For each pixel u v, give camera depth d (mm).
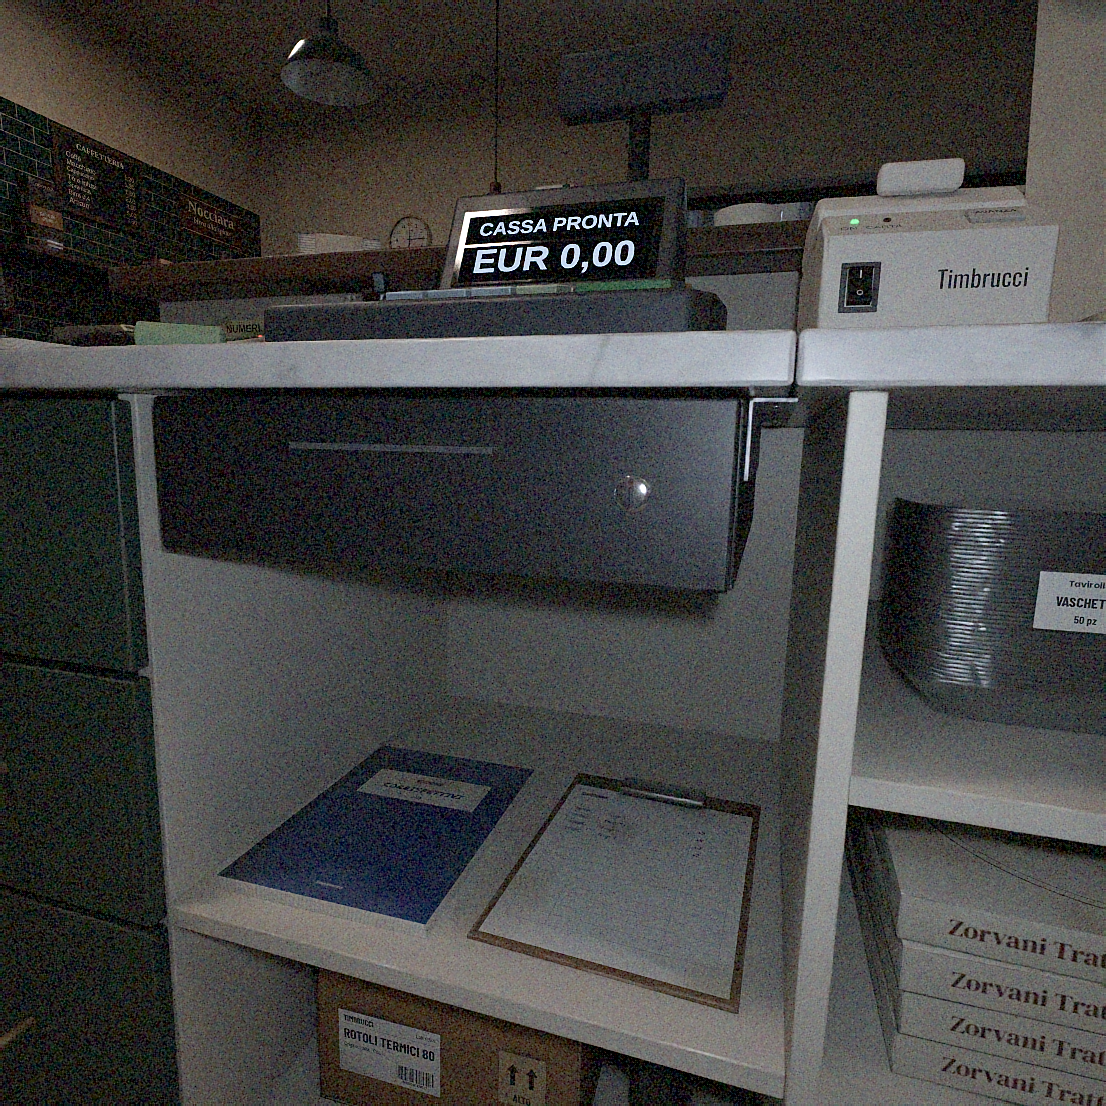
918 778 422
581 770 897
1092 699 476
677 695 1039
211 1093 692
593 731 1021
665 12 3525
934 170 526
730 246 784
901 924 500
